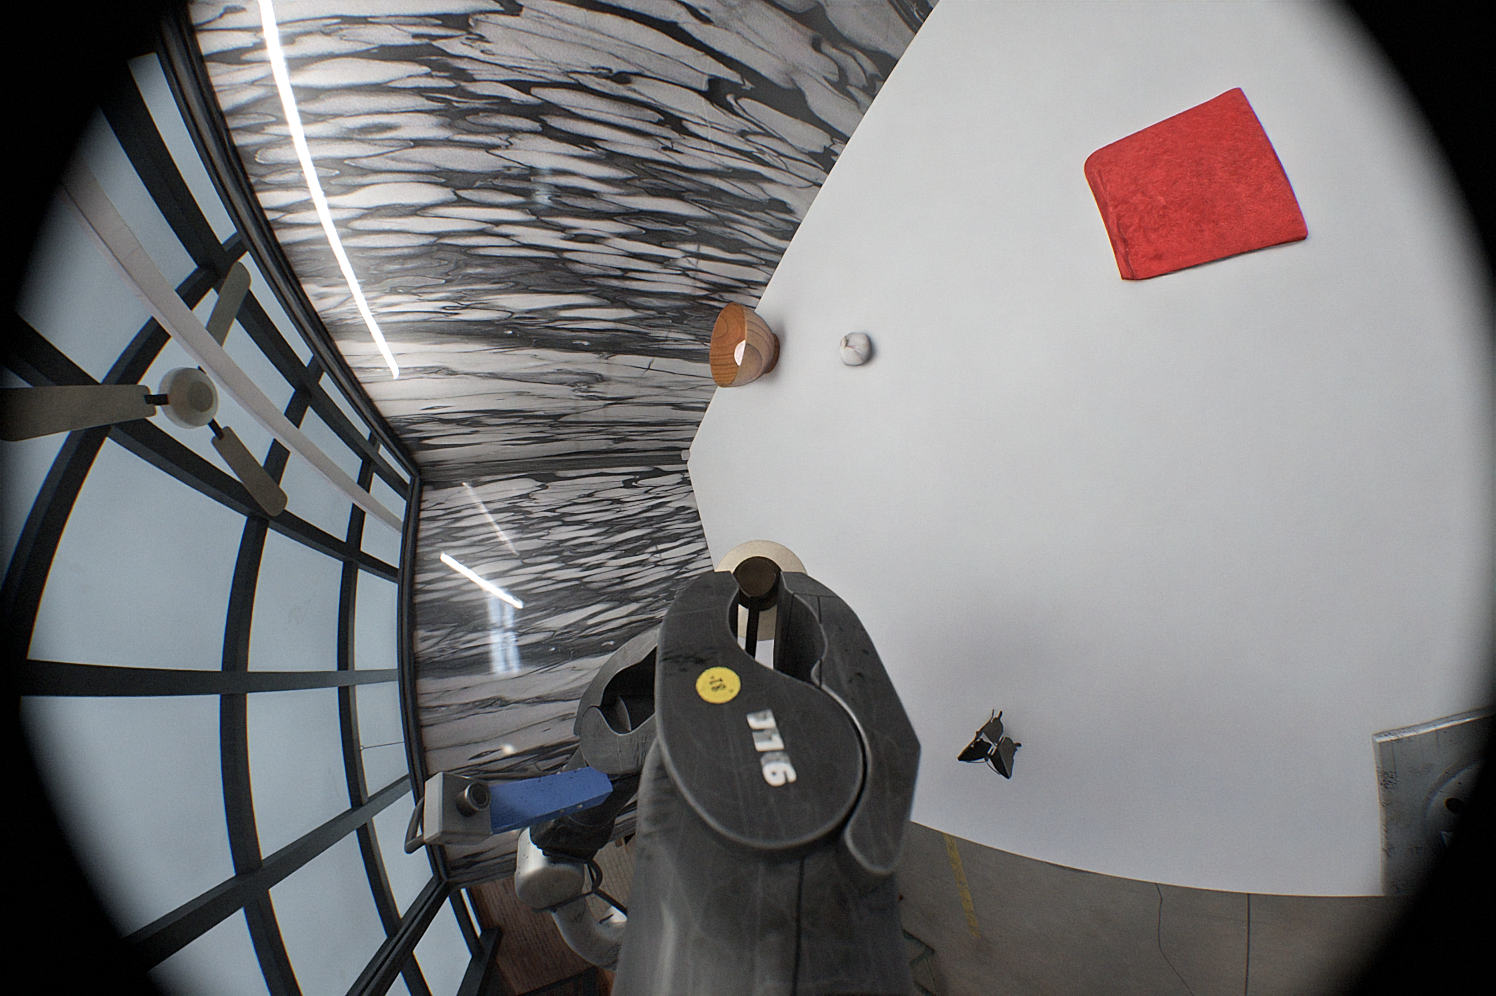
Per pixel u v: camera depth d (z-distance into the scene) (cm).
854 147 35.5
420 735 43.4
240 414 65.7
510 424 68.4
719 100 27.6
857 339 38.8
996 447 28.5
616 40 18.0
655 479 105.1
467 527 69.3
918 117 26.1
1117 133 11.6
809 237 47.6
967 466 31.5
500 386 57.6
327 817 69.0
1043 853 20.7
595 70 20.2
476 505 72.8
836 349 46.5
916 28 20.3
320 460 31.5
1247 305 8.7
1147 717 15.7
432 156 20.1
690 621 10.0
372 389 41.4
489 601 65.0
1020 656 26.8
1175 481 15.2
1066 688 22.4
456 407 56.3
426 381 47.2
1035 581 25.8
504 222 32.0
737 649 8.8
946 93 22.1
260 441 79.9
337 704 110.6
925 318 33.1
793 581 14.0
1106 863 14.9
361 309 29.6
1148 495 17.0
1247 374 9.8
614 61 20.0
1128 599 18.4
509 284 40.5
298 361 96.6
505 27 12.5
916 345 34.9
